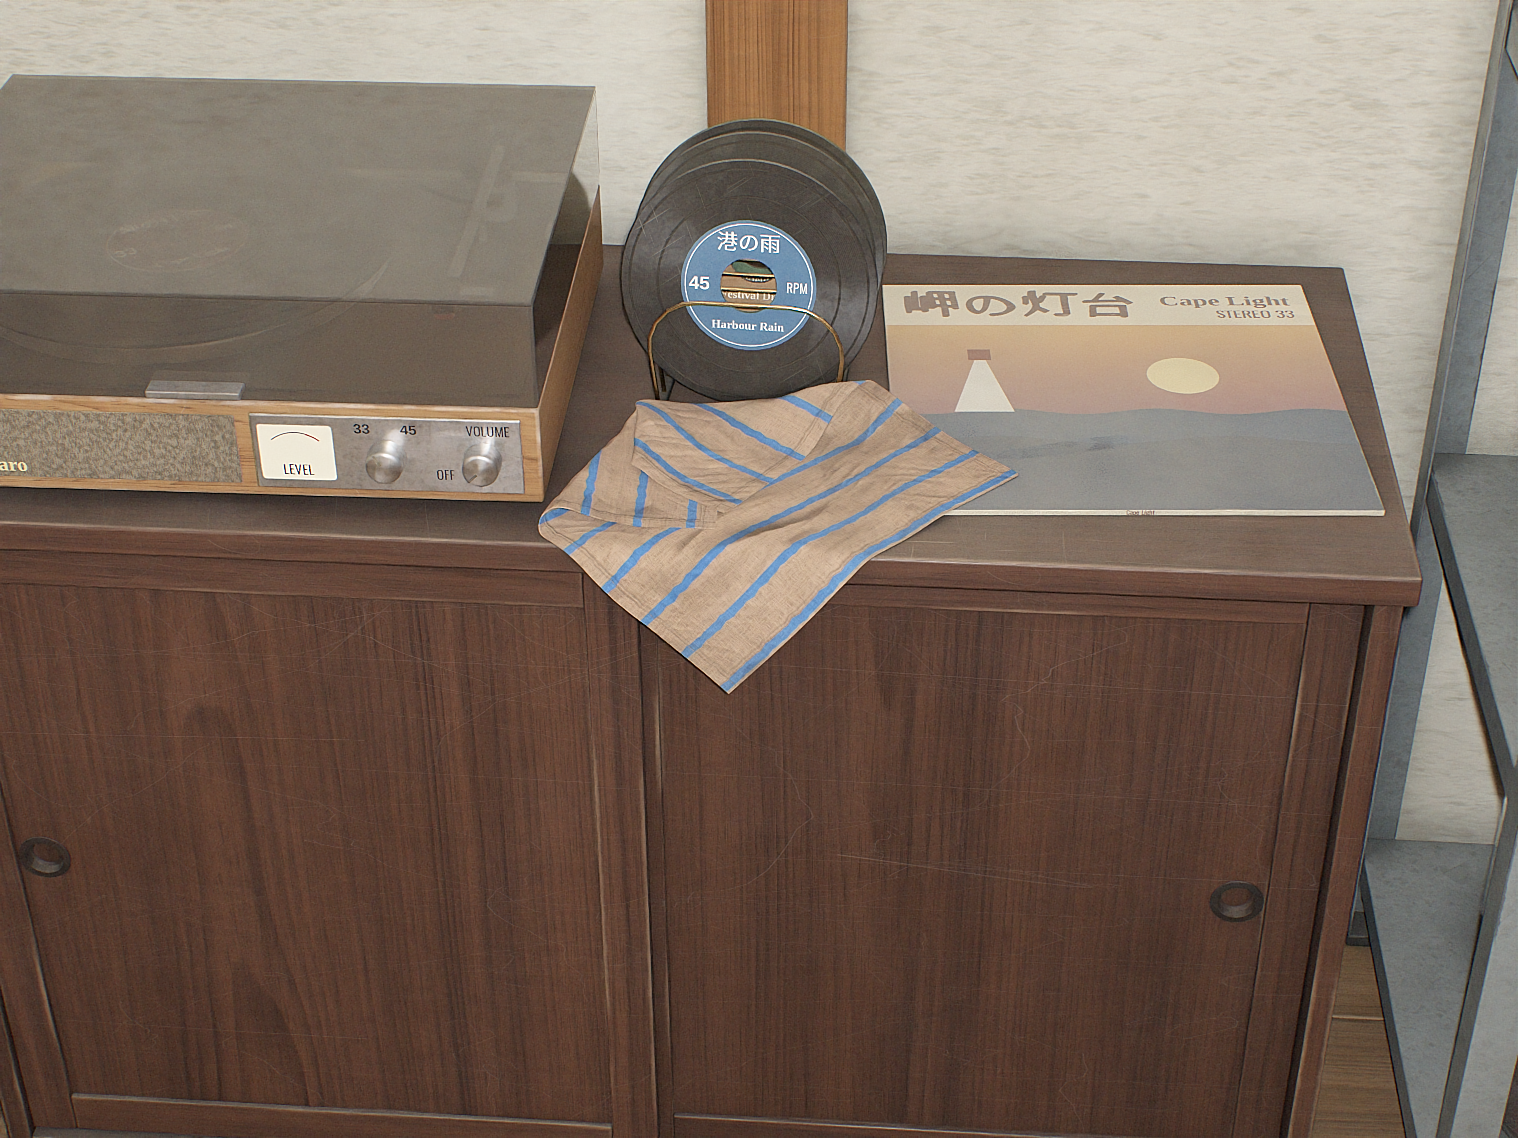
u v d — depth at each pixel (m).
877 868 1.885
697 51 2.001
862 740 1.817
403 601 1.759
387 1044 2.011
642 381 1.885
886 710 1.799
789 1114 2.042
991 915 1.902
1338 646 1.730
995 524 1.715
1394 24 1.942
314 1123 2.064
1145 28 1.960
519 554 1.703
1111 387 1.864
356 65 2.031
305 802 1.872
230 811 1.883
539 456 1.694
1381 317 2.086
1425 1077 2.108
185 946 1.967
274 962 1.969
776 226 1.769
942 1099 2.018
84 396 1.692
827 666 1.781
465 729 1.820
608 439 1.813
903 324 1.948
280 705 1.821
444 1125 2.052
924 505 1.724
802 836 1.873
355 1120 2.058
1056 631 1.748
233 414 1.690
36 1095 2.070
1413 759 2.344
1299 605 1.714
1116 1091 1.998
